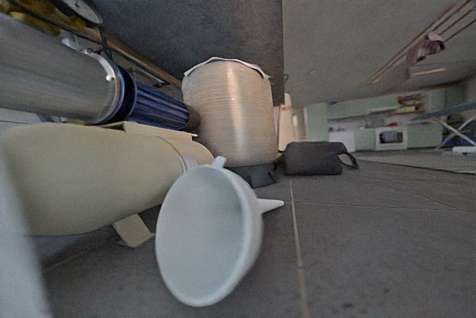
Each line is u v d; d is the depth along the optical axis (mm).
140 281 141
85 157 155
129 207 193
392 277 130
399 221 225
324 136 3606
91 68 194
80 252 193
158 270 153
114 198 168
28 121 314
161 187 229
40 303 51
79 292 132
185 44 522
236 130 449
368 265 144
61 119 361
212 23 445
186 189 240
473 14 1454
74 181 146
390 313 102
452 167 654
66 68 171
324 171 652
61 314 114
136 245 196
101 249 196
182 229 208
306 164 692
